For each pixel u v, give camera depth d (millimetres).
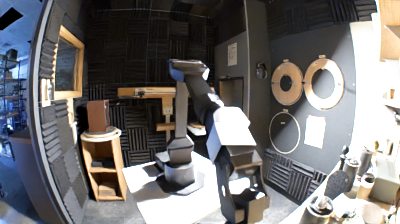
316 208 198
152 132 1979
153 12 1790
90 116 1214
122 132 1820
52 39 607
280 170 1476
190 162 551
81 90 1379
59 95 863
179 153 535
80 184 1029
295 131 1346
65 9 669
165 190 472
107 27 1553
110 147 1556
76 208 803
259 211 134
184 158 544
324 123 1015
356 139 680
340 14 678
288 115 1439
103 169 1249
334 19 740
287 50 1377
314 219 180
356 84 681
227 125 198
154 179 550
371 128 540
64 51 2765
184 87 468
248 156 164
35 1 682
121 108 1784
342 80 803
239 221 127
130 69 1763
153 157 2024
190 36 2038
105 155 1534
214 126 193
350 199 254
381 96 441
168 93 1938
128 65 1743
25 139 478
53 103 742
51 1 447
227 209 141
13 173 637
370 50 486
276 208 1237
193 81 315
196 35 2061
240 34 1585
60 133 828
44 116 610
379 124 461
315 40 1021
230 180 162
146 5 1639
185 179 502
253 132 1634
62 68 3010
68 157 920
